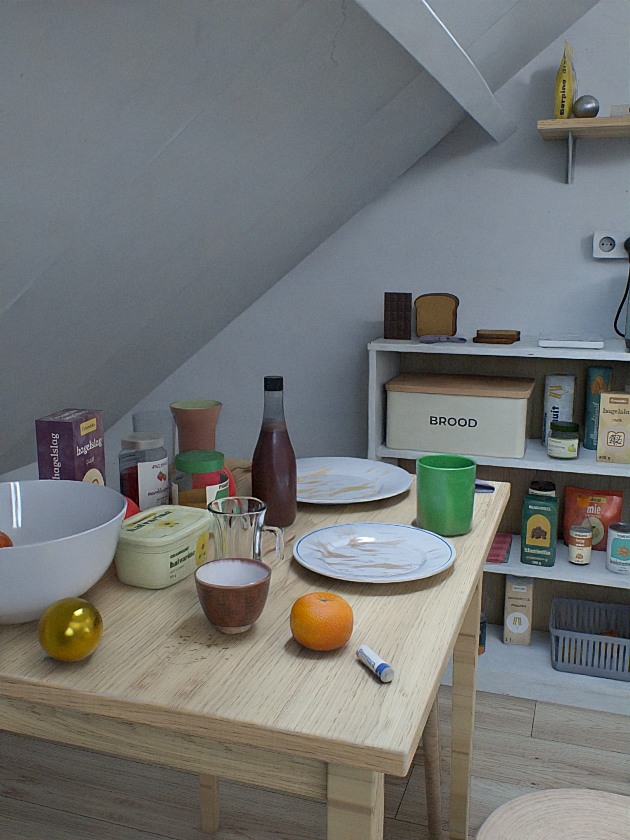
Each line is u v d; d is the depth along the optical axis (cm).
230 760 76.1
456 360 229.7
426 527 113.8
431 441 211.1
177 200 138.1
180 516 102.4
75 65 87.3
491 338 205.0
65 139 98.7
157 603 91.9
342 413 244.3
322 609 79.7
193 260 172.4
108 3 81.9
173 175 128.2
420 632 85.0
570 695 210.0
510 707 209.9
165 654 80.4
